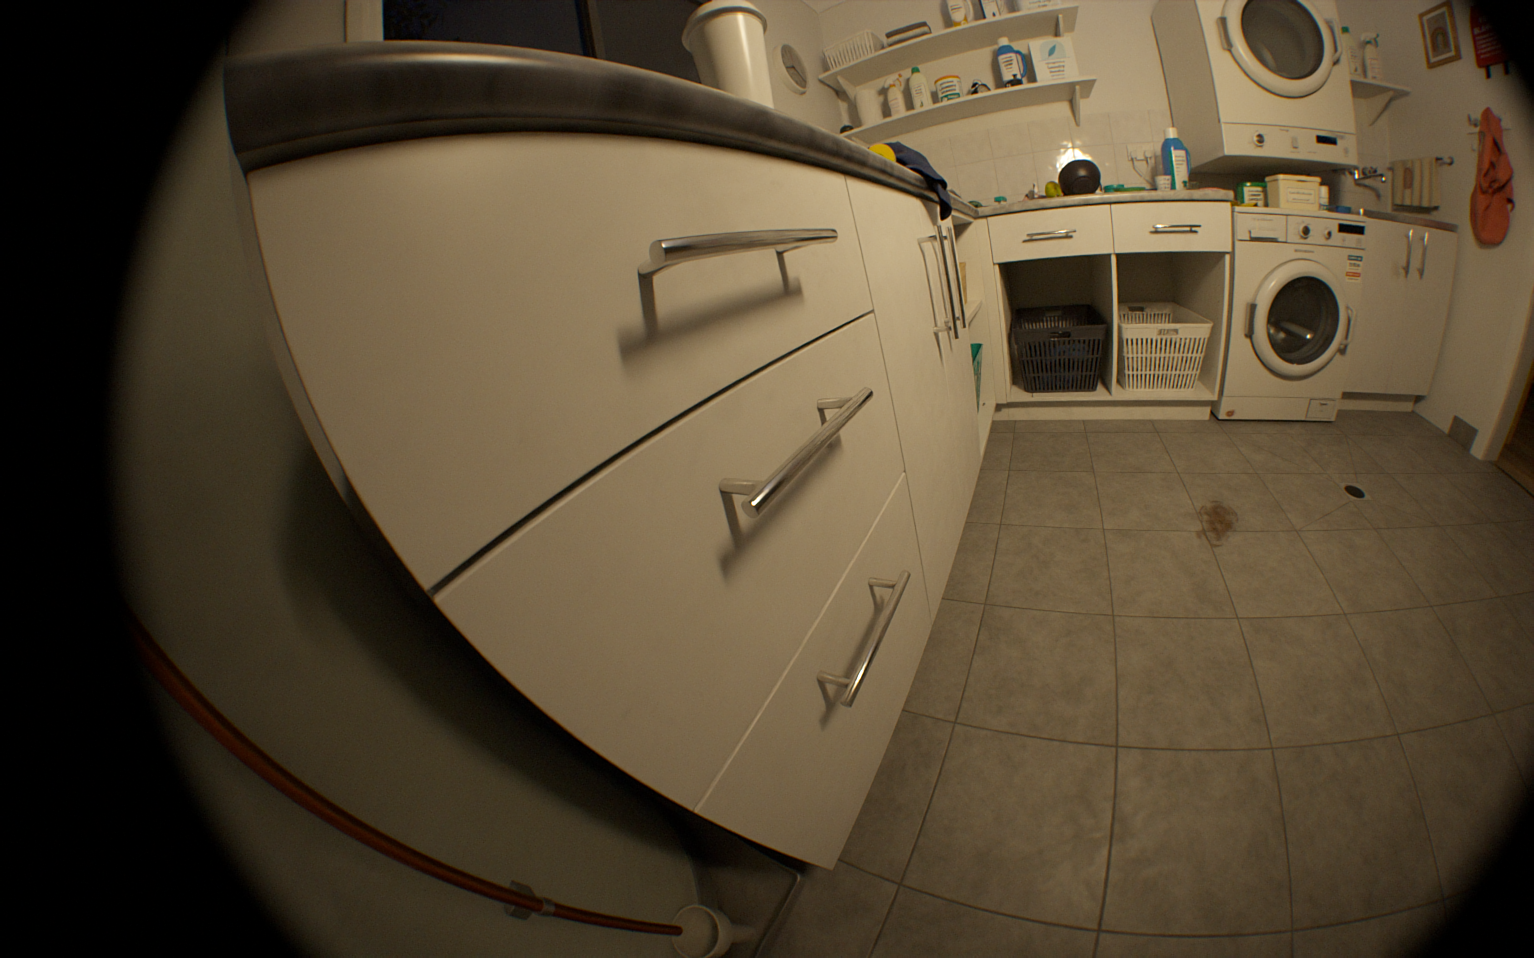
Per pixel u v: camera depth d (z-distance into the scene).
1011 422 1.628
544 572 0.130
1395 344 0.717
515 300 0.117
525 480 0.125
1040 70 1.127
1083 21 1.015
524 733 0.281
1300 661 0.427
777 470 0.222
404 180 0.066
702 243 0.157
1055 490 1.145
